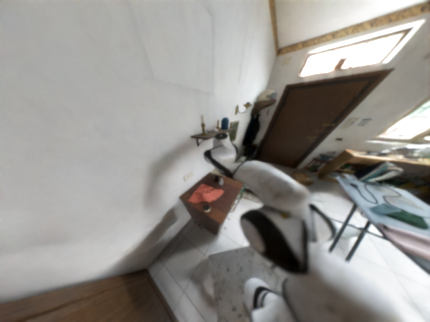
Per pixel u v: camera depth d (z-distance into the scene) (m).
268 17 0.824
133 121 0.354
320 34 1.174
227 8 0.476
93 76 0.247
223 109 0.841
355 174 0.903
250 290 0.378
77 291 0.396
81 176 0.303
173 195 0.757
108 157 0.338
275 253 0.151
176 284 0.803
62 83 0.218
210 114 0.717
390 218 0.560
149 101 0.369
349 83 1.280
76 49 0.215
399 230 0.482
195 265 0.901
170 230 0.964
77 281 0.425
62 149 0.254
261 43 0.913
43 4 0.175
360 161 1.464
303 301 0.149
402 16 0.923
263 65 1.190
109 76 0.268
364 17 0.977
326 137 1.722
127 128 0.348
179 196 0.837
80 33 0.212
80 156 0.284
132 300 0.527
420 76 1.041
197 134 0.676
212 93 0.641
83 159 0.292
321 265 0.147
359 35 1.073
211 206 0.719
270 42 1.076
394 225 0.526
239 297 0.387
